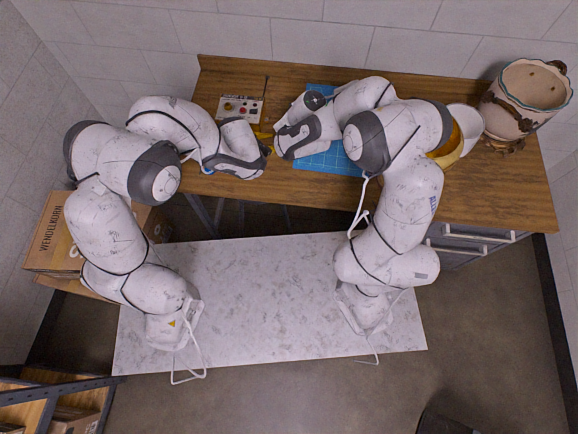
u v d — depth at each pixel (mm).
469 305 1776
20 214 1446
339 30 1234
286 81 1429
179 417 1558
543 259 1824
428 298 1791
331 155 1268
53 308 1705
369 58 1331
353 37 1253
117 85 1664
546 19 1103
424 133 574
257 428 1541
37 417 1081
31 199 1495
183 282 750
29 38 1392
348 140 581
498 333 1718
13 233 1421
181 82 1589
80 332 1713
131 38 1385
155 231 1728
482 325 1734
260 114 1275
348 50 1309
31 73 1421
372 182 1222
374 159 565
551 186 1831
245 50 1370
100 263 597
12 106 1349
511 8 1085
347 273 739
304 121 792
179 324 965
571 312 1607
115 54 1477
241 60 1385
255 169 873
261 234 1941
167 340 964
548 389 1612
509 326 1732
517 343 1698
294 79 1434
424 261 730
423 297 1793
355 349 1010
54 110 1569
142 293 701
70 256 1307
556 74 1113
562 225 1723
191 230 1950
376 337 1024
